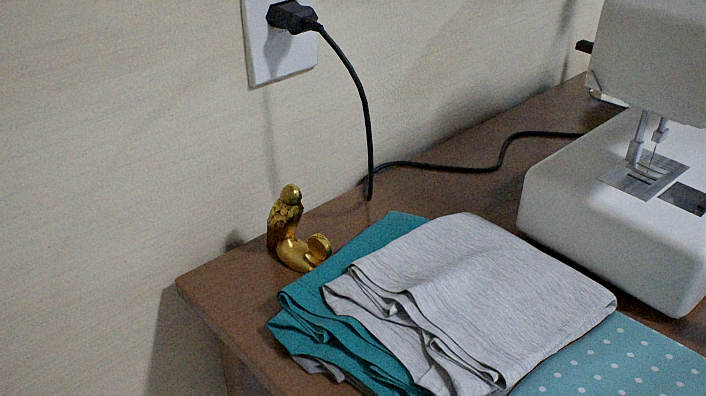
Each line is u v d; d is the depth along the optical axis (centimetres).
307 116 62.3
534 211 58.5
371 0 61.2
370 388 46.2
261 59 54.6
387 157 74.1
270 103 58.3
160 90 50.1
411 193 68.4
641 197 53.5
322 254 56.2
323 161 66.8
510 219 64.6
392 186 69.5
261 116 58.3
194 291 56.0
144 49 47.6
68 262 51.3
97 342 57.0
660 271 50.8
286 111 60.1
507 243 56.8
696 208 55.1
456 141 77.5
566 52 92.1
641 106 48.4
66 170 47.7
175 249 58.4
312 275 53.4
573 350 50.2
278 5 53.0
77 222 50.3
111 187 50.9
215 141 56.0
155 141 51.8
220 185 58.6
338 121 65.6
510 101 87.4
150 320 60.1
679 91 45.5
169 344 63.3
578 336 50.5
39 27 41.9
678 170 56.9
